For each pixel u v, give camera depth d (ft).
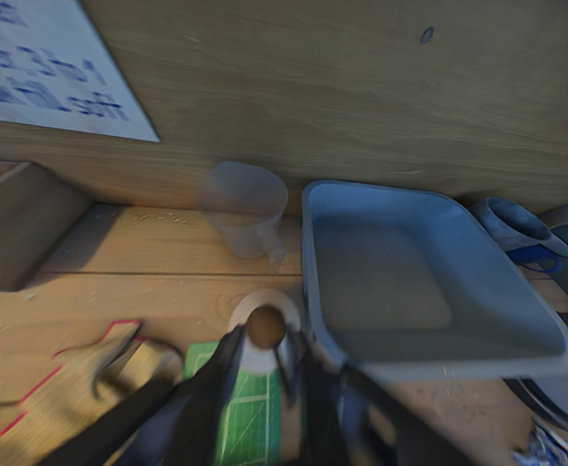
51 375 0.556
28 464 0.425
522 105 0.565
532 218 0.868
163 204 1.051
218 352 0.266
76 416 0.518
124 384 0.573
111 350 0.578
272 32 0.408
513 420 0.694
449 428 0.651
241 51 0.437
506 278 0.678
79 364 0.527
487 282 0.729
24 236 0.710
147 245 0.902
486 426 0.671
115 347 0.588
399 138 0.667
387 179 0.878
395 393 0.181
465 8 0.380
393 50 0.440
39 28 0.388
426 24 0.400
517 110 0.579
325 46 0.431
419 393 0.701
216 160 0.751
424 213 0.992
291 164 0.778
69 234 0.874
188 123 0.602
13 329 0.635
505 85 0.513
